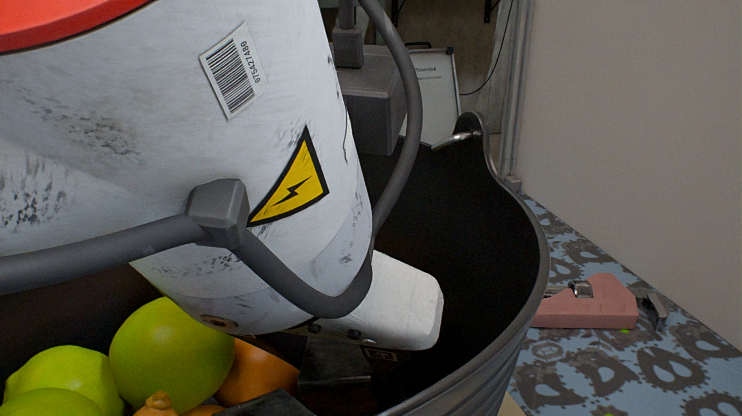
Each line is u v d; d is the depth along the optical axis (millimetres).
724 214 559
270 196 141
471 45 2939
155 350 337
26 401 295
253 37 109
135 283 455
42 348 402
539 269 268
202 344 346
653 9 603
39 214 122
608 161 696
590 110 713
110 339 447
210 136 117
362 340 265
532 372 539
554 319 588
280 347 332
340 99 162
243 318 189
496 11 2902
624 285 663
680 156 597
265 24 111
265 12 109
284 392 325
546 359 555
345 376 348
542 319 588
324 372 354
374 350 283
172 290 175
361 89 258
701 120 568
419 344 261
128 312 455
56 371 346
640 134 643
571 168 762
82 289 426
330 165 158
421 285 261
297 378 392
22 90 95
